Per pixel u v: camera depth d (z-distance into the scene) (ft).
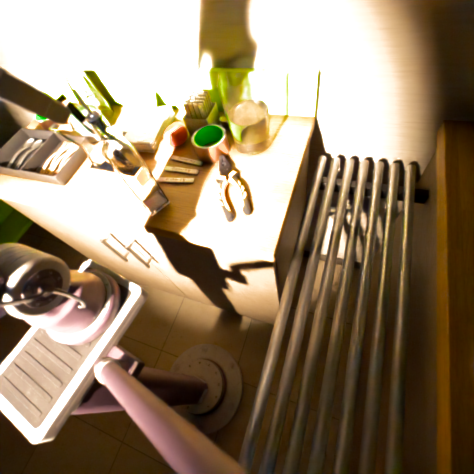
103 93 3.018
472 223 1.673
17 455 4.152
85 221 2.765
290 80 2.206
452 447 1.185
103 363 1.203
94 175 2.551
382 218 3.386
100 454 3.965
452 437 1.201
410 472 1.629
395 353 1.715
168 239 2.414
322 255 4.689
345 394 1.652
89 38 2.565
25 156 2.893
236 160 2.316
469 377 1.296
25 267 1.075
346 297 1.930
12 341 5.149
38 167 2.751
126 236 2.744
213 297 3.861
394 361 1.696
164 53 2.445
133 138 2.567
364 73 2.049
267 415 3.843
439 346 1.458
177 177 2.339
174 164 2.430
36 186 2.622
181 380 2.973
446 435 1.227
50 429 1.307
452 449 1.182
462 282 1.514
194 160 2.380
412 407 1.783
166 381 2.584
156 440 0.673
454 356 1.349
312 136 2.686
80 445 4.069
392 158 2.601
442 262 1.632
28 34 2.756
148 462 3.814
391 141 2.453
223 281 2.989
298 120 2.432
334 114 2.411
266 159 2.259
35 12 2.517
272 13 1.914
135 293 1.576
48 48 2.825
